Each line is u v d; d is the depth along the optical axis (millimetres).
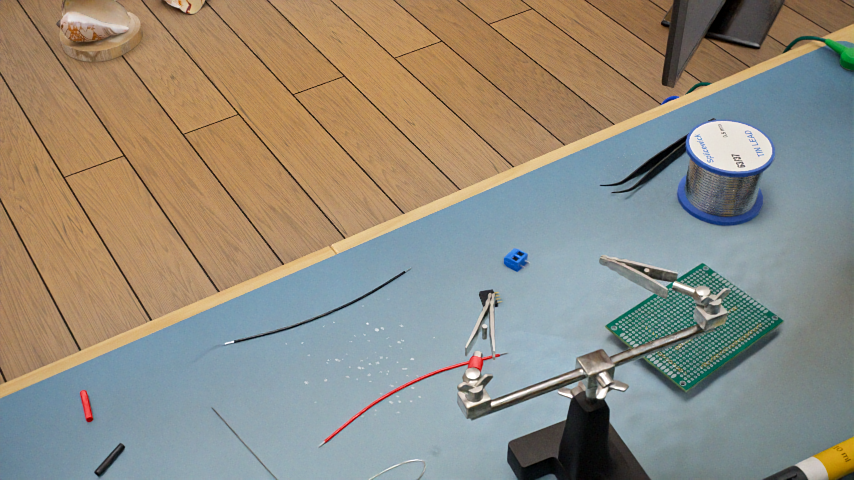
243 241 1879
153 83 2220
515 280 668
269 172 2011
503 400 486
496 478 565
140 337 641
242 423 592
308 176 2001
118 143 2080
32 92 2204
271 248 1865
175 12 2414
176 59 2281
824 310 646
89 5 2285
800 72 822
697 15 2074
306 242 1875
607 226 702
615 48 2288
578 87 2189
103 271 1830
